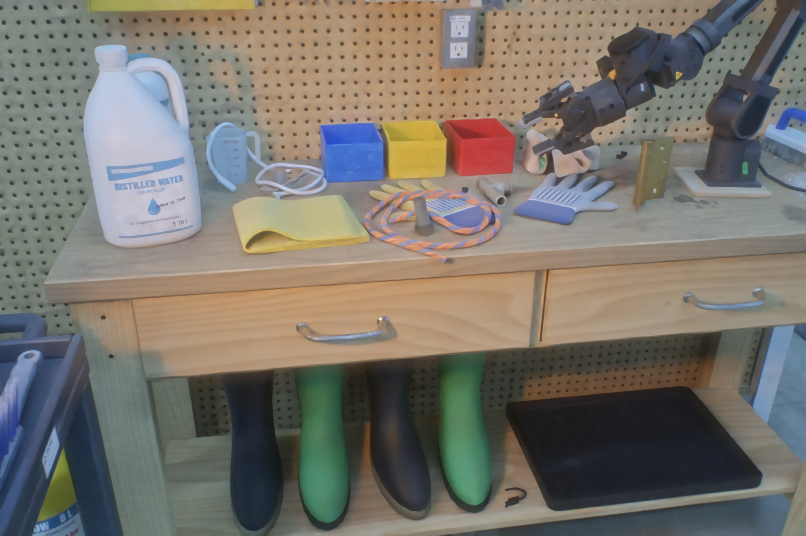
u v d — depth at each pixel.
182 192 1.164
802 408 2.233
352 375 1.837
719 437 1.770
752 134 1.372
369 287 1.179
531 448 1.730
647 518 1.840
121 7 1.347
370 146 1.423
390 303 1.198
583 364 1.938
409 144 1.434
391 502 1.559
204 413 1.816
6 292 1.598
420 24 1.490
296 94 1.512
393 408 1.609
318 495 1.514
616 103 1.279
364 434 1.775
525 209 1.300
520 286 1.223
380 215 1.303
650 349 1.952
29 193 1.514
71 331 1.663
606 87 1.283
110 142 1.094
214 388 1.789
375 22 1.475
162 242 1.184
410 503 1.519
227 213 1.306
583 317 1.271
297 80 1.500
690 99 1.656
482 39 1.524
